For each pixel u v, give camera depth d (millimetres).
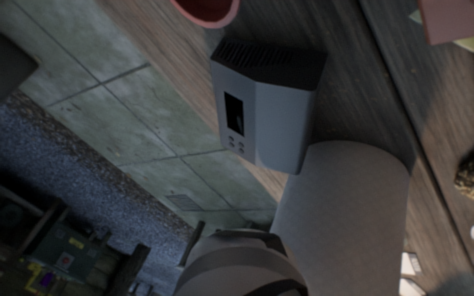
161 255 4226
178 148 2142
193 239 2837
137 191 2886
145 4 310
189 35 322
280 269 186
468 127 304
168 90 1737
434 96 291
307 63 280
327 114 345
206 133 1924
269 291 157
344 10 257
